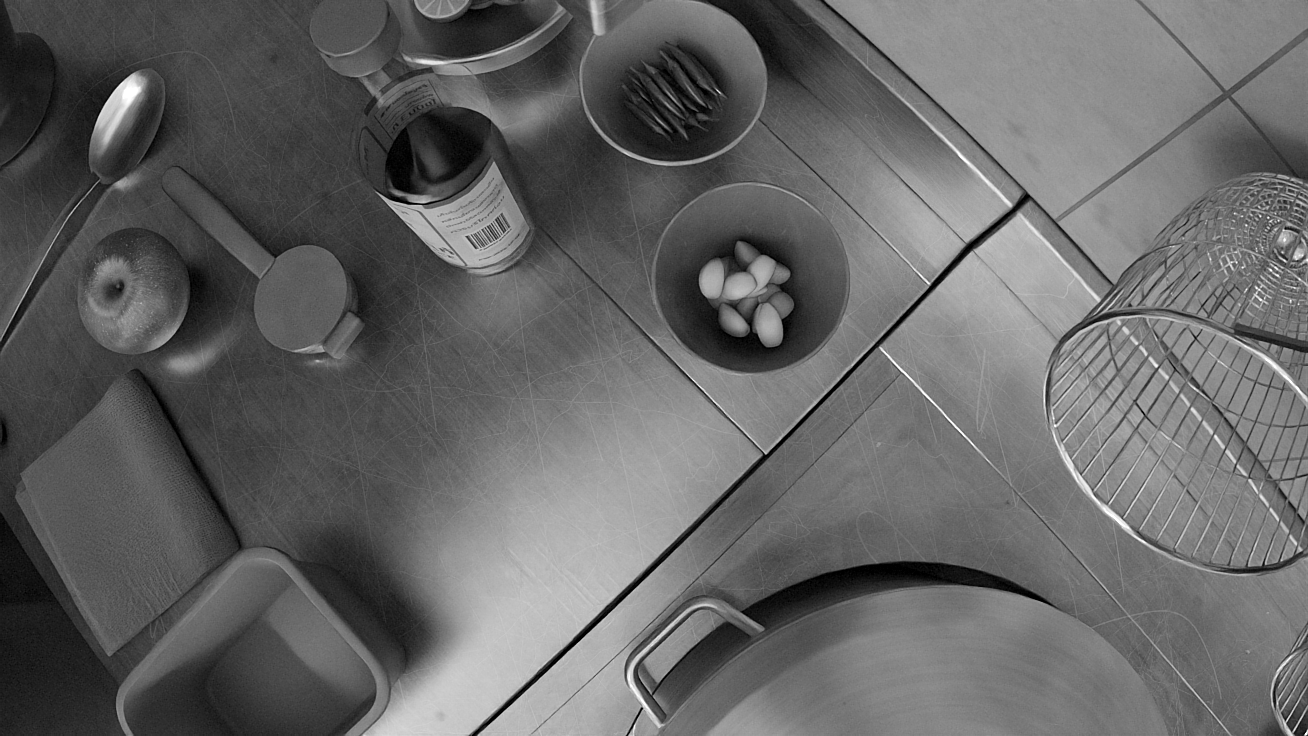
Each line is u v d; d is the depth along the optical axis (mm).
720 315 581
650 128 590
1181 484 591
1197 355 486
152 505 580
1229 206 273
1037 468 593
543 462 595
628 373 601
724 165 618
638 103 589
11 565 1036
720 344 577
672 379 601
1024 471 593
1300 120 293
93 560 573
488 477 593
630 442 596
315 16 325
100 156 618
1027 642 495
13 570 1032
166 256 557
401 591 584
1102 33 361
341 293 566
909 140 563
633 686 544
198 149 623
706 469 594
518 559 587
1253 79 301
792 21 559
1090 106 409
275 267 576
